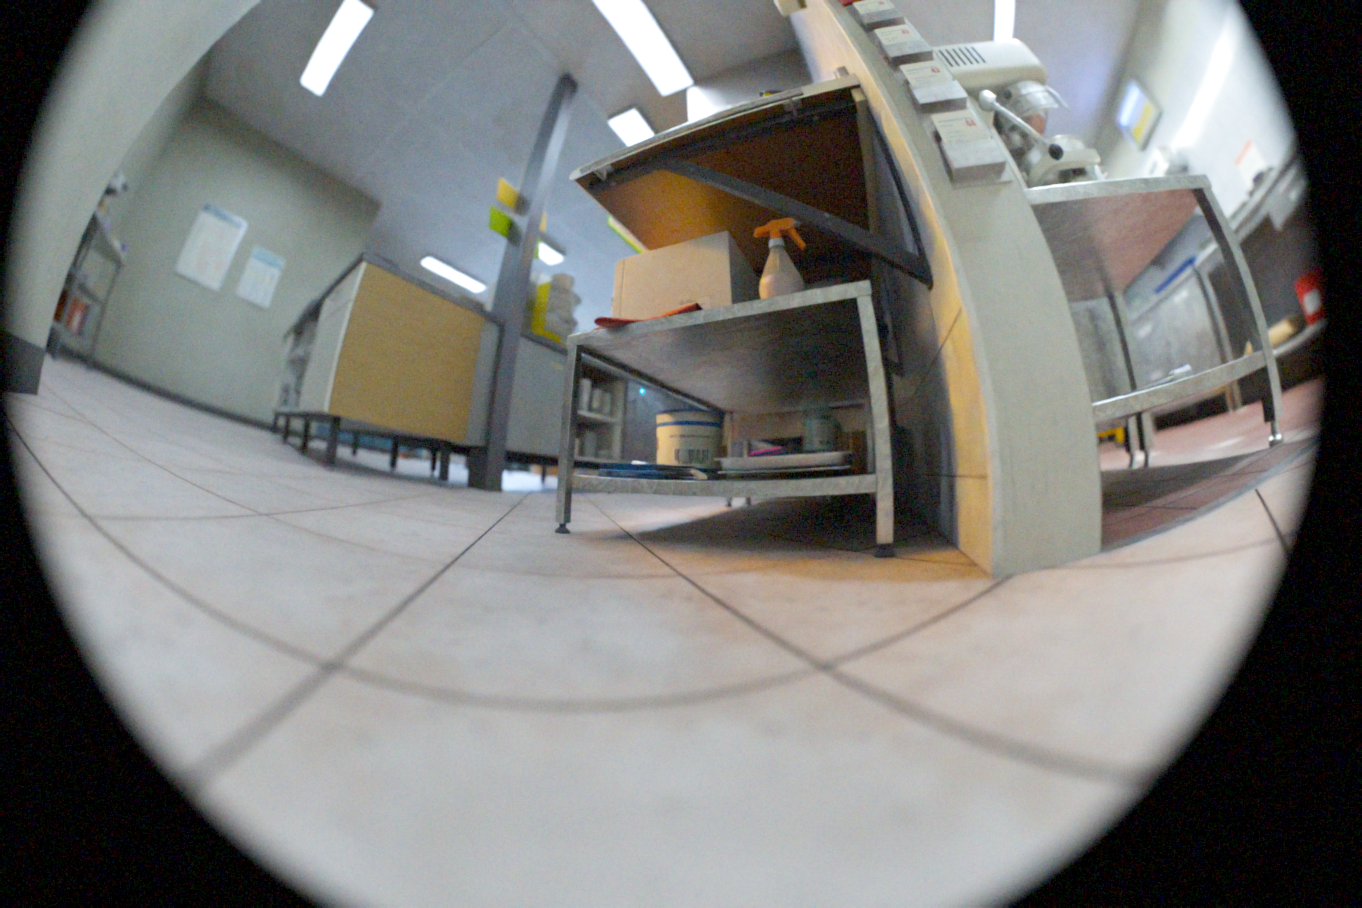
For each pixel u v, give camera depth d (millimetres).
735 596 365
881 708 123
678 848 52
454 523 672
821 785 77
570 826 60
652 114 3052
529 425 1994
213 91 1733
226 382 2252
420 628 200
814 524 913
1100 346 701
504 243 5209
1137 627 68
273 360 2780
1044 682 83
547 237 5095
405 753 75
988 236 375
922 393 732
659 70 2546
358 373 1206
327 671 107
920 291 625
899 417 1241
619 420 2794
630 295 1048
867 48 553
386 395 1302
